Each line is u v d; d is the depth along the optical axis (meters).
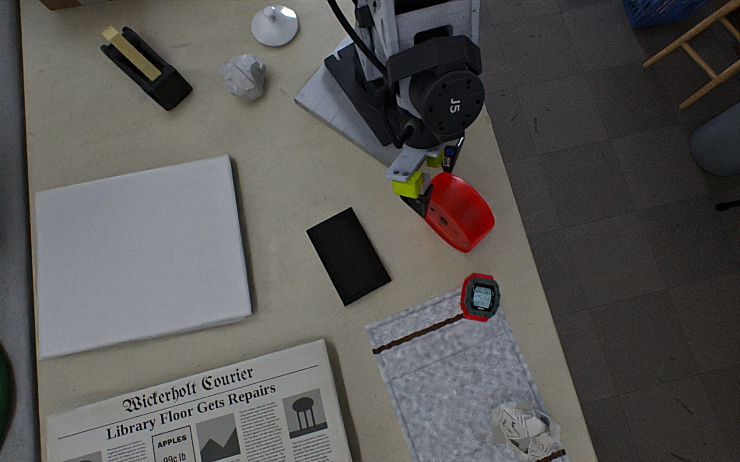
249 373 0.453
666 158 1.333
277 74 0.573
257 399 0.447
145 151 0.548
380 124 0.528
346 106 0.543
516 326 0.499
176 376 0.485
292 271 0.513
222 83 0.570
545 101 1.376
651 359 1.195
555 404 0.480
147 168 0.542
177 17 0.593
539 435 0.425
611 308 1.227
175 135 0.553
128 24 0.590
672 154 1.336
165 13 0.595
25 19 0.592
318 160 0.545
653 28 1.440
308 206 0.531
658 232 1.278
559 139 1.346
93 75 0.572
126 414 0.444
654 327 1.215
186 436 0.439
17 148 0.550
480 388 0.479
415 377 0.481
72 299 0.485
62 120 0.557
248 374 0.452
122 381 0.484
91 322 0.479
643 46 1.424
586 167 1.325
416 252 0.519
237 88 0.527
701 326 1.216
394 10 0.294
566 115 1.365
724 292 1.238
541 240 1.272
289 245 0.520
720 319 1.221
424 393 0.478
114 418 0.443
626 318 1.220
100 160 0.545
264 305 0.504
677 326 1.216
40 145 0.549
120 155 0.546
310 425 0.442
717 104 1.376
